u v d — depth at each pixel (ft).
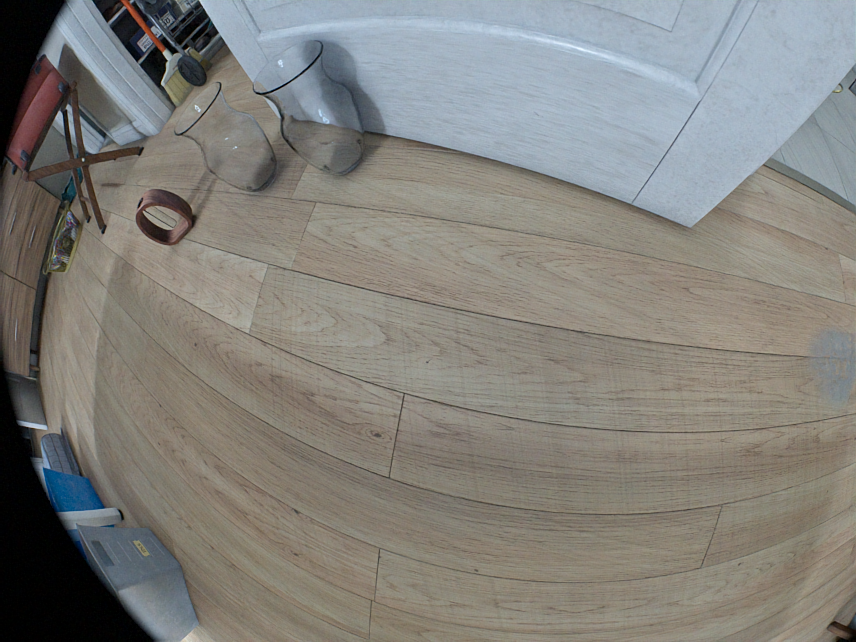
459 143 1.532
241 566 0.787
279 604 0.720
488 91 1.133
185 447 1.028
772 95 0.615
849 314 1.278
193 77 2.074
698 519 0.982
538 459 1.141
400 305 1.361
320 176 1.608
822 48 0.373
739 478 1.033
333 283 1.395
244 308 1.346
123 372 1.121
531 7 0.748
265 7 0.819
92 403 0.925
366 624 0.765
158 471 0.910
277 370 1.247
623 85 0.885
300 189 1.583
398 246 1.454
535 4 0.731
